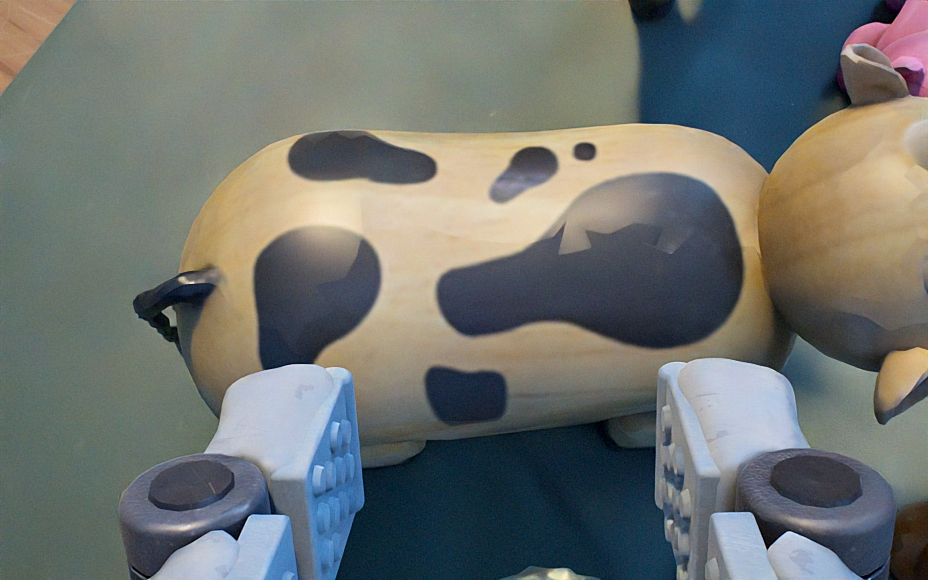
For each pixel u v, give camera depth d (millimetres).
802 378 199
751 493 90
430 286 132
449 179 138
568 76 212
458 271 133
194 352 141
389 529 196
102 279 207
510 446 198
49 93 215
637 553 194
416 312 132
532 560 194
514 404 138
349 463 115
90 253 208
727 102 211
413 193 136
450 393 136
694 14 214
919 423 197
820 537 85
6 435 201
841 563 84
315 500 102
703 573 100
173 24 217
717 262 134
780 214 131
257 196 137
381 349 131
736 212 137
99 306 206
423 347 133
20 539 197
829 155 128
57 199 210
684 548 101
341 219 133
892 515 88
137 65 215
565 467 197
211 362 138
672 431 109
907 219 120
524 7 216
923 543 169
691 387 108
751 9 214
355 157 139
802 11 214
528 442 198
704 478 96
